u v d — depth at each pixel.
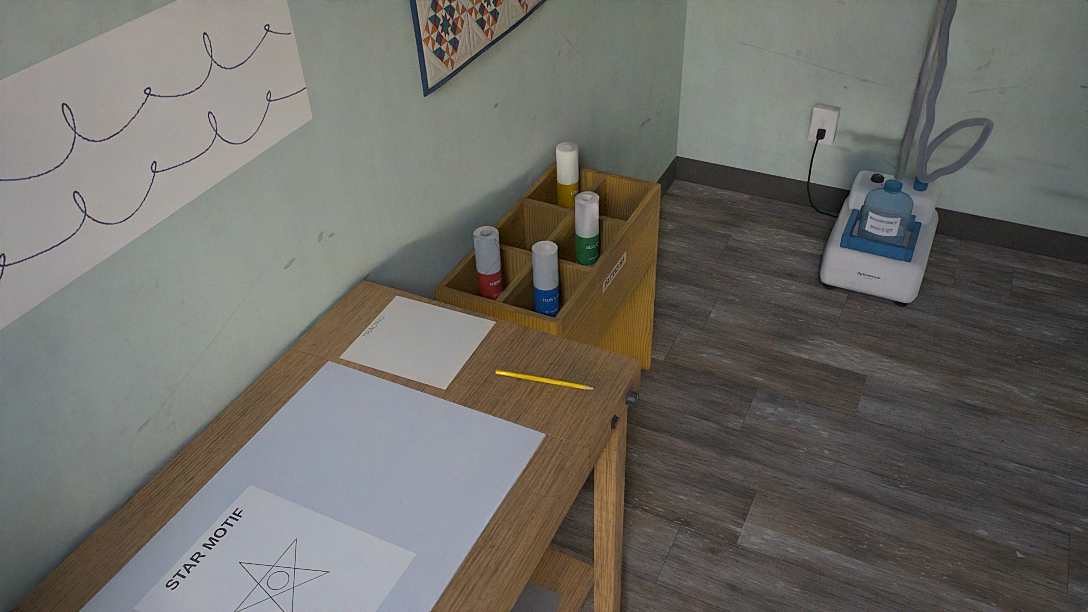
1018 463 2.262
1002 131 2.780
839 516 2.151
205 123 1.201
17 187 0.981
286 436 1.322
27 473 1.090
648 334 2.492
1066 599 1.958
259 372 1.442
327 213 1.497
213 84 1.196
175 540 1.180
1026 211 2.892
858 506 2.172
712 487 2.233
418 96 1.657
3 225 0.977
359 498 1.225
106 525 1.204
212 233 1.267
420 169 1.729
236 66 1.226
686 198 3.305
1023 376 2.507
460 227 1.939
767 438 2.356
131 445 1.232
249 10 1.221
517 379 1.401
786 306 2.787
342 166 1.501
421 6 1.545
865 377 2.525
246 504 1.223
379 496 1.227
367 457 1.284
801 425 2.388
